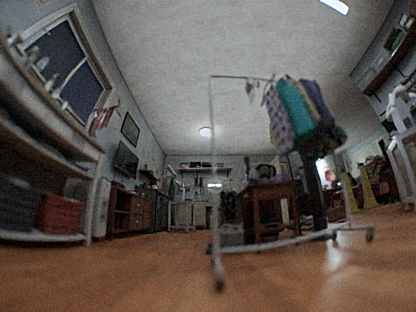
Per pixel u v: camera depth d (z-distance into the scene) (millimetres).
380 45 751
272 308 266
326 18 938
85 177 950
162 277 549
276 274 519
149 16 1154
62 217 621
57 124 589
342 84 1892
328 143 895
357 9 578
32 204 402
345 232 867
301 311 209
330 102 2410
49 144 702
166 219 3169
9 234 195
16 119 378
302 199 3890
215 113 3011
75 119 1108
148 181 3348
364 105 2216
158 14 1151
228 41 1563
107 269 503
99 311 190
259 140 4076
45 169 756
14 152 442
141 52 1624
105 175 1703
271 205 1517
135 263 692
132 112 2481
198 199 4194
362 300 121
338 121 2978
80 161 1020
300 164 4852
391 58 596
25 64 276
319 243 838
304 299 261
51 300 124
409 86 520
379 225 597
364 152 3727
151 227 2291
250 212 1557
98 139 1553
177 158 4885
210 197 4359
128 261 702
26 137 369
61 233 583
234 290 428
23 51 300
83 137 851
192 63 1898
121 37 1335
